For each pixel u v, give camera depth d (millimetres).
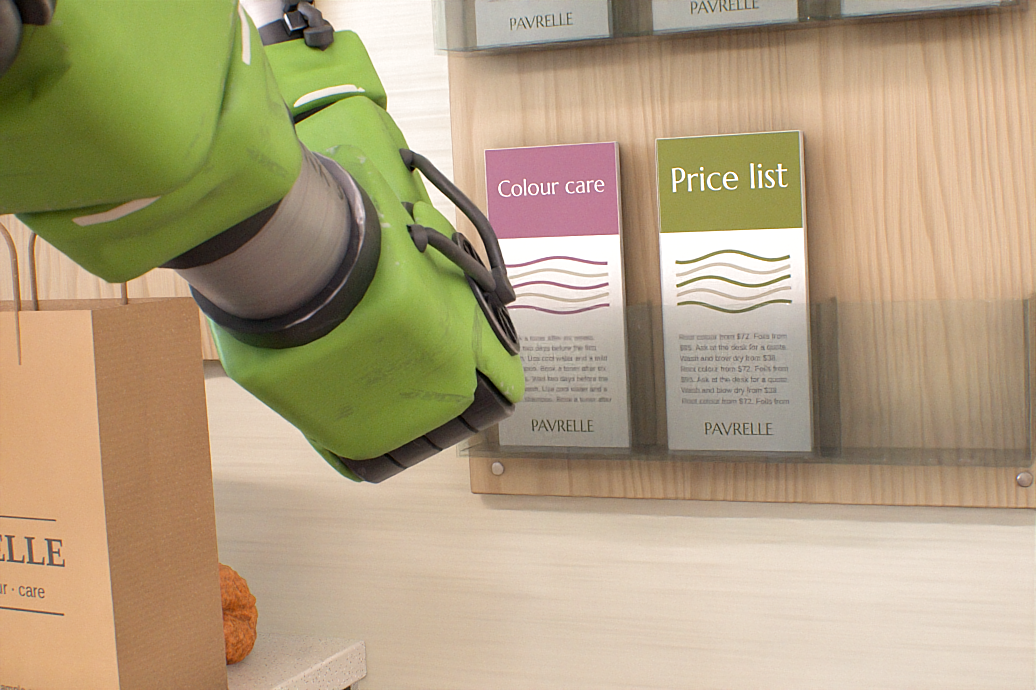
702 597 1174
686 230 1111
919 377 1081
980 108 1047
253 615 1250
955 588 1099
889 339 1086
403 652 1280
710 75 1117
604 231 1141
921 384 1081
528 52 1170
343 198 557
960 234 1060
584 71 1154
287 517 1310
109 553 1057
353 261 552
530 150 1157
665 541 1181
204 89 430
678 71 1126
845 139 1084
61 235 459
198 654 1136
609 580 1202
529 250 1166
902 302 1080
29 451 1080
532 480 1203
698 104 1123
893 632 1120
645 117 1139
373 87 703
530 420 1179
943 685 1109
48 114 397
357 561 1288
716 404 1116
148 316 1101
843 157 1086
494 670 1249
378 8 1230
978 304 1060
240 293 535
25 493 1085
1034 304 1046
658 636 1191
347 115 677
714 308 1109
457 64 1193
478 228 672
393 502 1269
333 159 588
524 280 1170
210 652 1147
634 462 1169
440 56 1213
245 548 1330
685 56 1123
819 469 1115
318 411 600
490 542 1239
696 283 1112
